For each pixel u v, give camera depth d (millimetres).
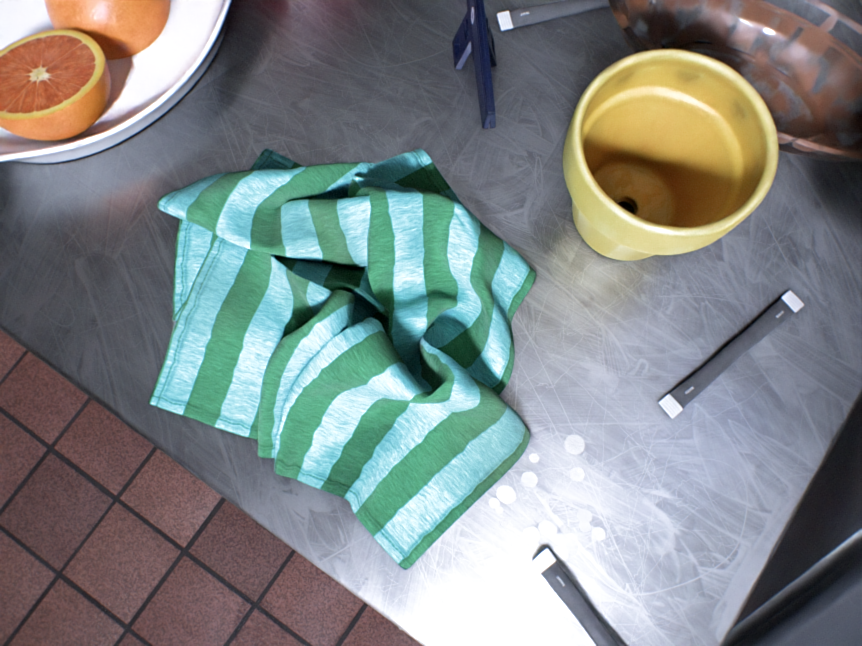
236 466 410
